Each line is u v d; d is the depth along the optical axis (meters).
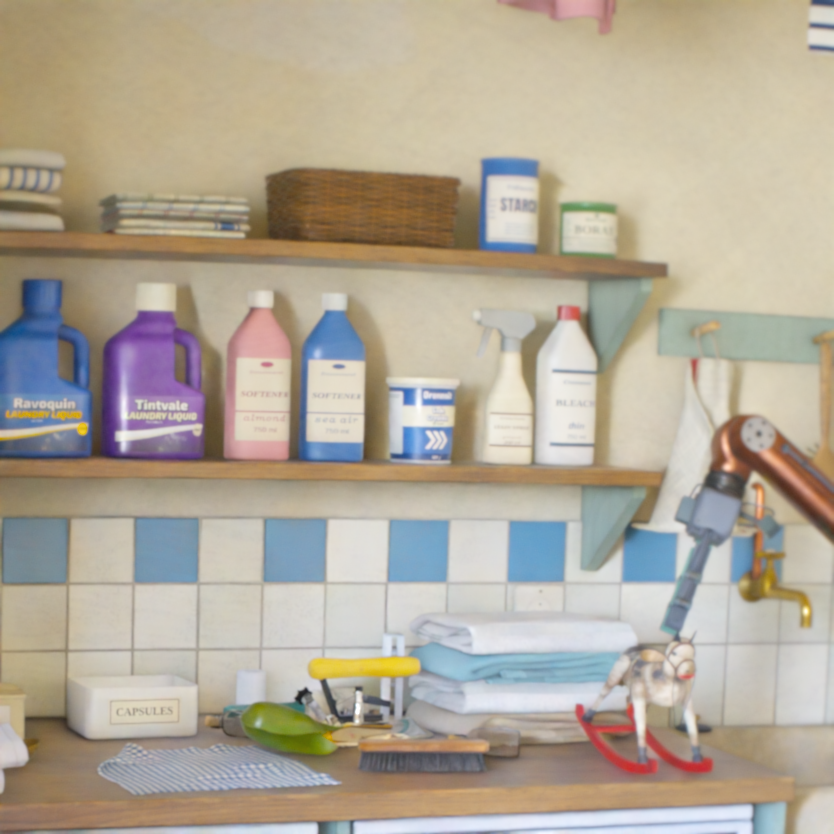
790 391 3.550
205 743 3.083
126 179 3.191
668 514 3.436
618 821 2.923
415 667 3.146
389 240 3.101
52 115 3.146
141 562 3.275
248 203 3.248
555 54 3.348
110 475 3.012
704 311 3.463
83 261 3.192
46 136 3.148
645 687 2.912
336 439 3.174
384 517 3.374
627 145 3.404
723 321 3.474
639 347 3.461
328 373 3.156
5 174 2.920
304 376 3.169
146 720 3.105
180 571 3.294
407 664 3.140
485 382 3.396
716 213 3.465
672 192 3.438
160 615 3.296
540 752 3.073
